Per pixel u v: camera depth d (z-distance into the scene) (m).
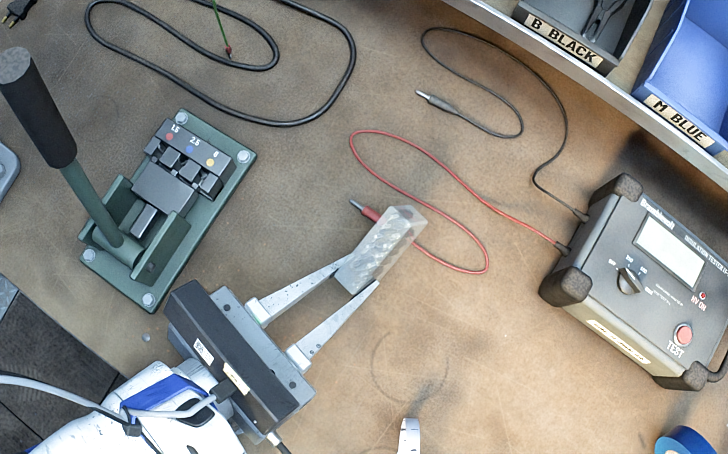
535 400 0.623
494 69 0.696
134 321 0.633
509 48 0.702
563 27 0.488
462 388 0.625
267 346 0.501
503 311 0.641
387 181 0.664
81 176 0.435
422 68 0.694
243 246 0.651
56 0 0.711
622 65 0.523
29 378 0.314
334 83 0.688
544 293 0.619
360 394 0.622
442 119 0.682
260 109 0.681
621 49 0.488
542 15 0.490
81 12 0.707
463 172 0.670
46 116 0.343
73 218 0.654
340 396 0.622
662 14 0.537
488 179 0.669
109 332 0.630
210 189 0.616
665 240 0.574
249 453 0.608
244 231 0.654
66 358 1.490
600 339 0.636
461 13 0.710
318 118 0.680
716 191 0.673
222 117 0.679
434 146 0.676
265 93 0.685
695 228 0.663
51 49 0.696
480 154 0.675
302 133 0.676
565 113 0.687
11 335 1.498
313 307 0.639
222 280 0.643
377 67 0.693
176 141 0.624
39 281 0.639
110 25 0.702
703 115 0.512
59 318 0.631
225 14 0.705
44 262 0.643
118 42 0.697
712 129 0.476
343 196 0.663
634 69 0.523
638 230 0.575
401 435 0.608
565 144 0.679
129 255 0.574
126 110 0.680
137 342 0.628
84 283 0.640
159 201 0.612
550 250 0.655
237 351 0.431
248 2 0.709
